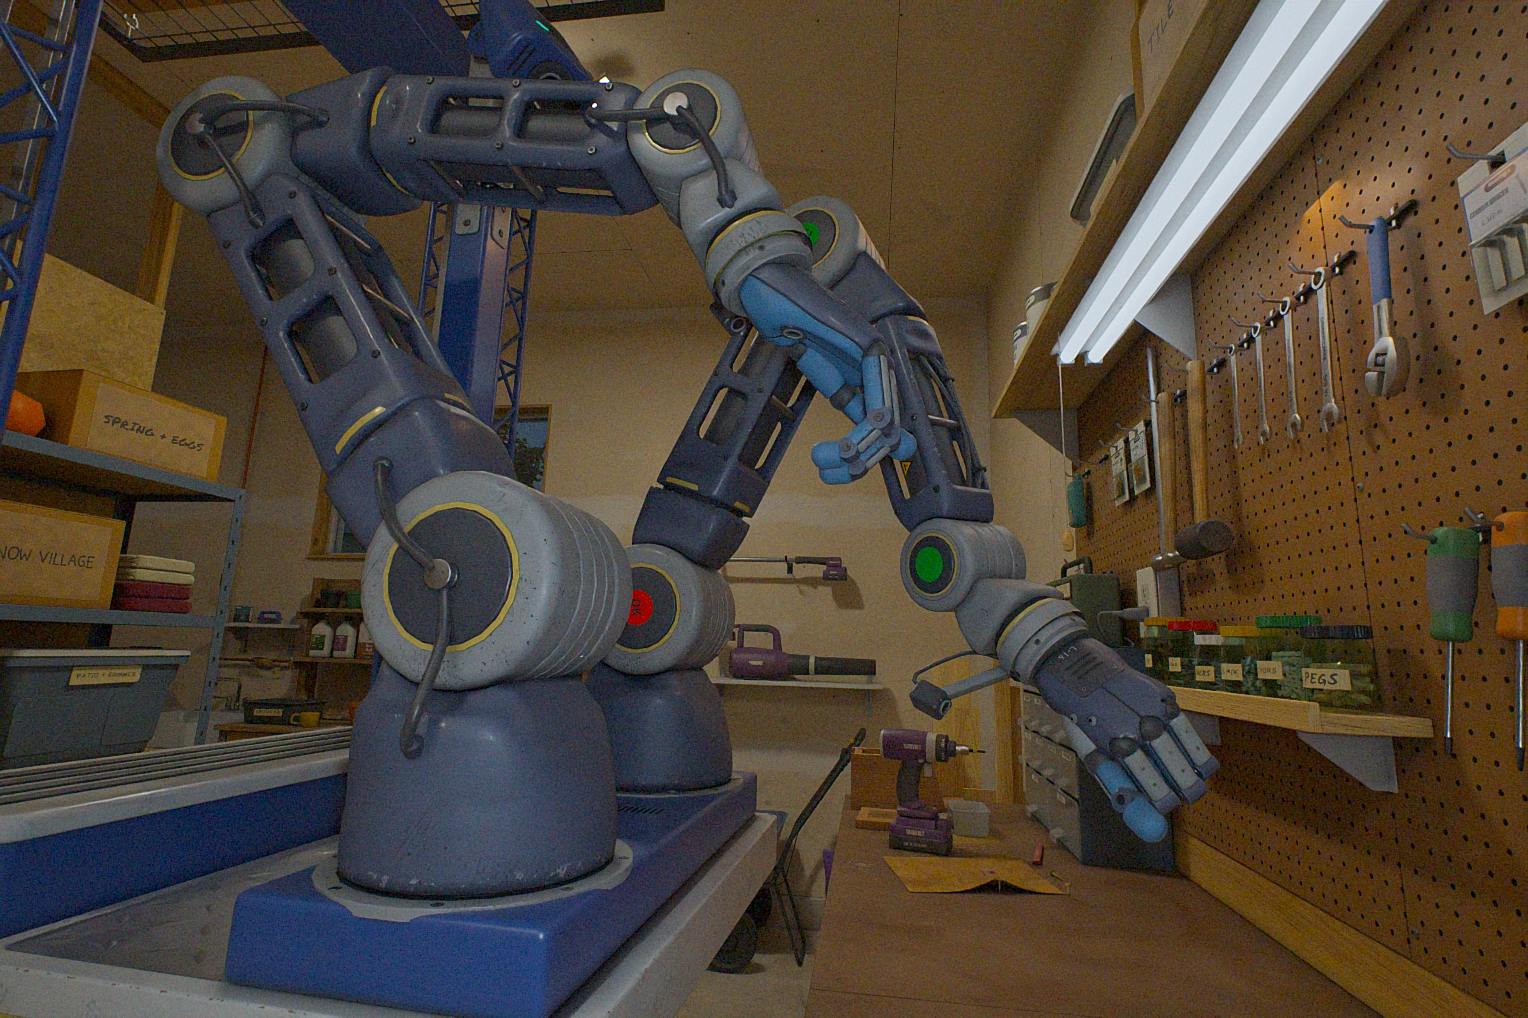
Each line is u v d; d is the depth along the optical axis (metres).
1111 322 1.406
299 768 0.566
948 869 1.355
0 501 1.851
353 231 0.516
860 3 2.185
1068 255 2.286
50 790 0.440
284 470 4.355
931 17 2.226
